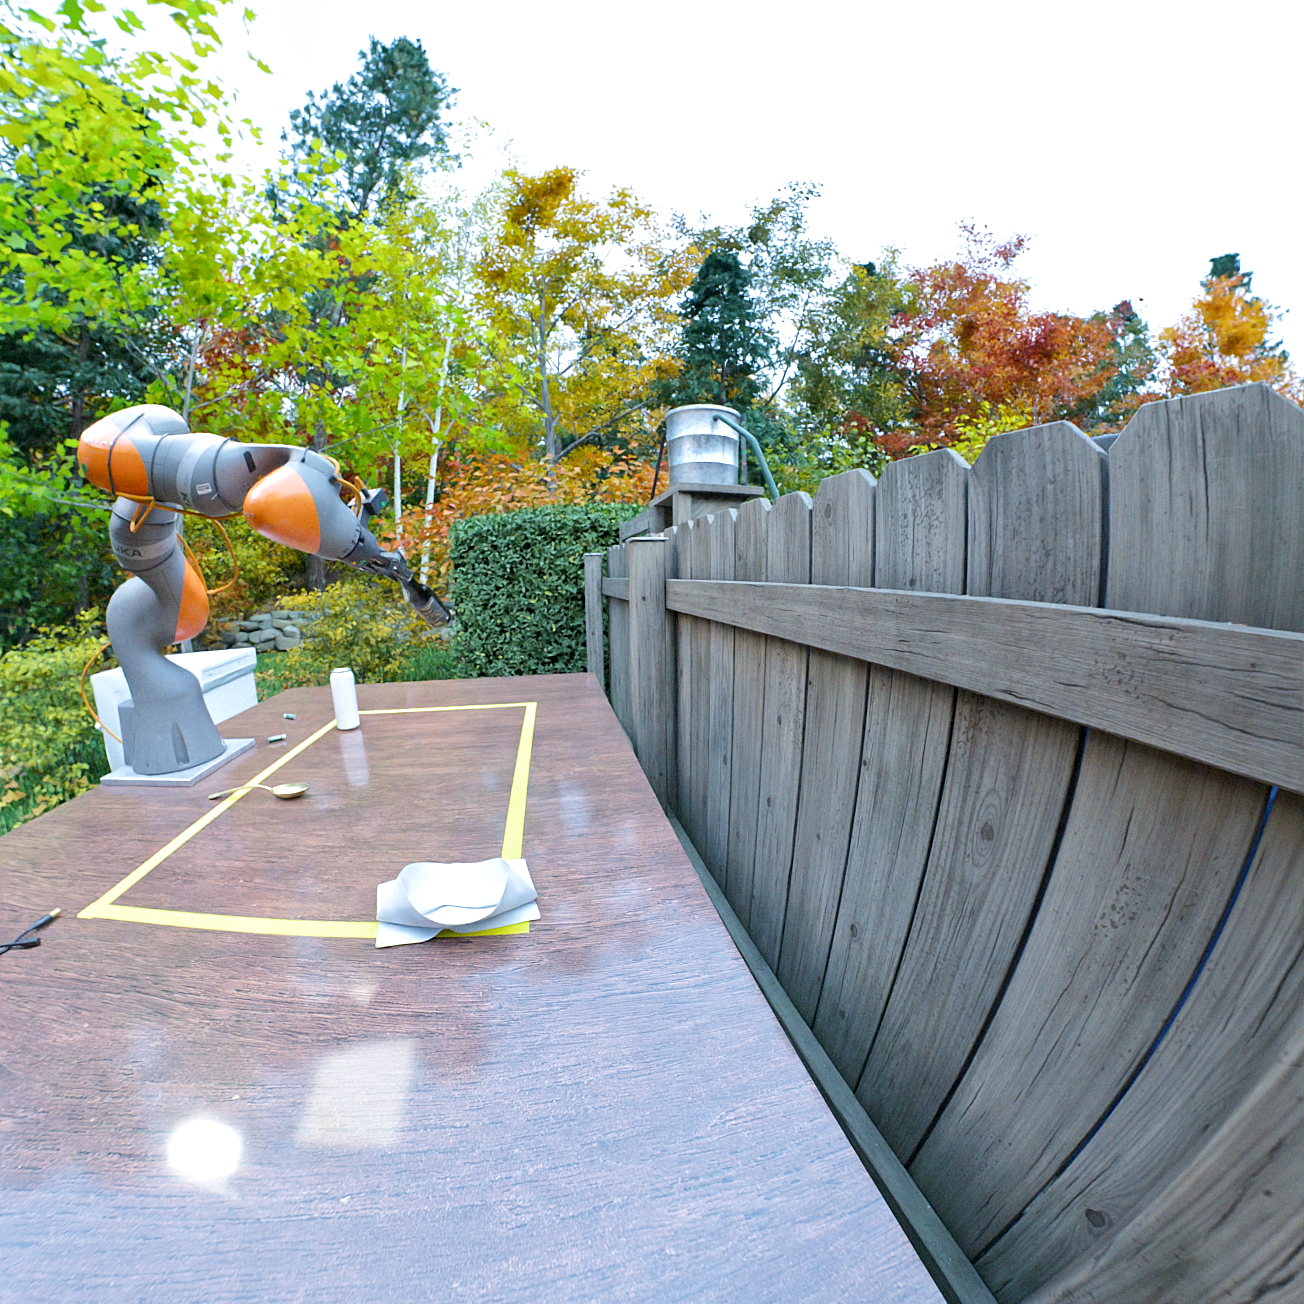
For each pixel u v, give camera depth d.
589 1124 0.258
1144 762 0.243
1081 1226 0.195
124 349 6.924
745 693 0.949
